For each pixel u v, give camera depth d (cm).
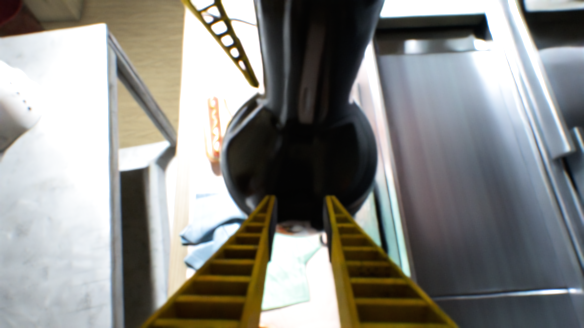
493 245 31.8
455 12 39.0
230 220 63.2
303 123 22.1
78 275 58.1
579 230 32.3
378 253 11.0
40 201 62.6
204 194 66.9
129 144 149.3
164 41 169.7
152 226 111.8
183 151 70.9
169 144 133.4
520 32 37.2
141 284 105.3
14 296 56.8
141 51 167.2
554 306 30.0
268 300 60.4
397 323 7.9
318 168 24.0
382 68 38.7
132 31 171.5
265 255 11.8
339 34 15.9
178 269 62.4
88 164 65.4
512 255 31.5
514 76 37.7
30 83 69.0
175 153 132.1
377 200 37.2
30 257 59.0
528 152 34.3
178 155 70.5
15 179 64.0
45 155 65.8
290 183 24.5
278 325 59.3
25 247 59.6
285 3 14.8
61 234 60.5
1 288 57.2
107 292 57.3
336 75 18.6
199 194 66.9
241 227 12.7
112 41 80.8
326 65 17.6
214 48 80.4
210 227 61.7
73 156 65.9
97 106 69.9
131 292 104.4
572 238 31.3
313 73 18.1
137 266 107.2
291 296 60.9
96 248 59.8
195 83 76.9
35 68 72.9
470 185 33.9
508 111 36.9
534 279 30.8
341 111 22.5
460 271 30.9
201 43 80.8
